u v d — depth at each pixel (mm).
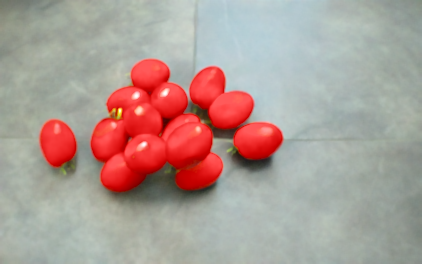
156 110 515
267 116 592
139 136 467
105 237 496
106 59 655
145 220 508
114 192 529
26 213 512
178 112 541
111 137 517
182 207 518
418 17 711
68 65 650
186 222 507
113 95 557
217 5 722
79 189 531
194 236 497
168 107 525
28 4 737
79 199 524
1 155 559
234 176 541
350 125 582
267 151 516
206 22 699
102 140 516
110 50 666
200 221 507
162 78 574
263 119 589
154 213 513
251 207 517
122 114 552
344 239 491
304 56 655
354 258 477
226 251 486
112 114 534
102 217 510
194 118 534
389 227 497
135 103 504
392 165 546
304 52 660
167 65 589
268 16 706
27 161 554
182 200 523
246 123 586
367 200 518
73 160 536
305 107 600
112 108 554
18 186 533
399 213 507
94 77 635
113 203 521
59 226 503
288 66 643
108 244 491
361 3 728
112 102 554
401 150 558
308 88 619
